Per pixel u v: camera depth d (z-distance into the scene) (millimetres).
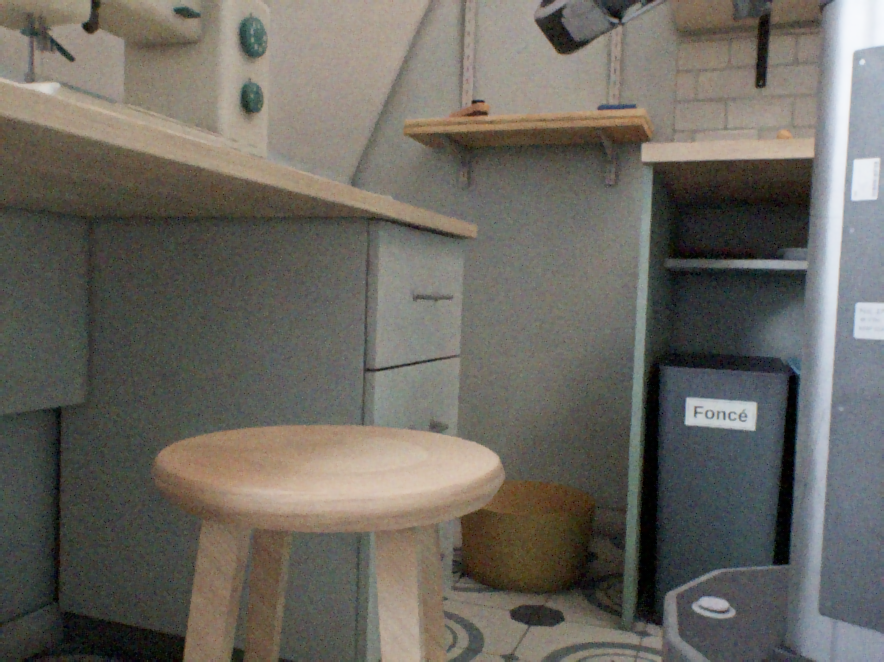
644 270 1475
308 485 609
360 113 2214
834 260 751
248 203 1013
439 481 637
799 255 1725
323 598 1187
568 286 2136
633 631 1510
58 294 1261
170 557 1282
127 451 1305
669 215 1843
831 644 757
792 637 788
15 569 1301
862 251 731
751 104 1961
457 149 2153
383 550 651
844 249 742
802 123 1923
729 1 1799
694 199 1918
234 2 1106
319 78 1967
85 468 1337
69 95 844
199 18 1091
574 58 2109
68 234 1274
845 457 744
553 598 1662
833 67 751
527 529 1668
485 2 2188
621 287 2088
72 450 1346
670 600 964
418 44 2260
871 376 727
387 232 1161
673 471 1503
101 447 1324
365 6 1988
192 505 618
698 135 2006
